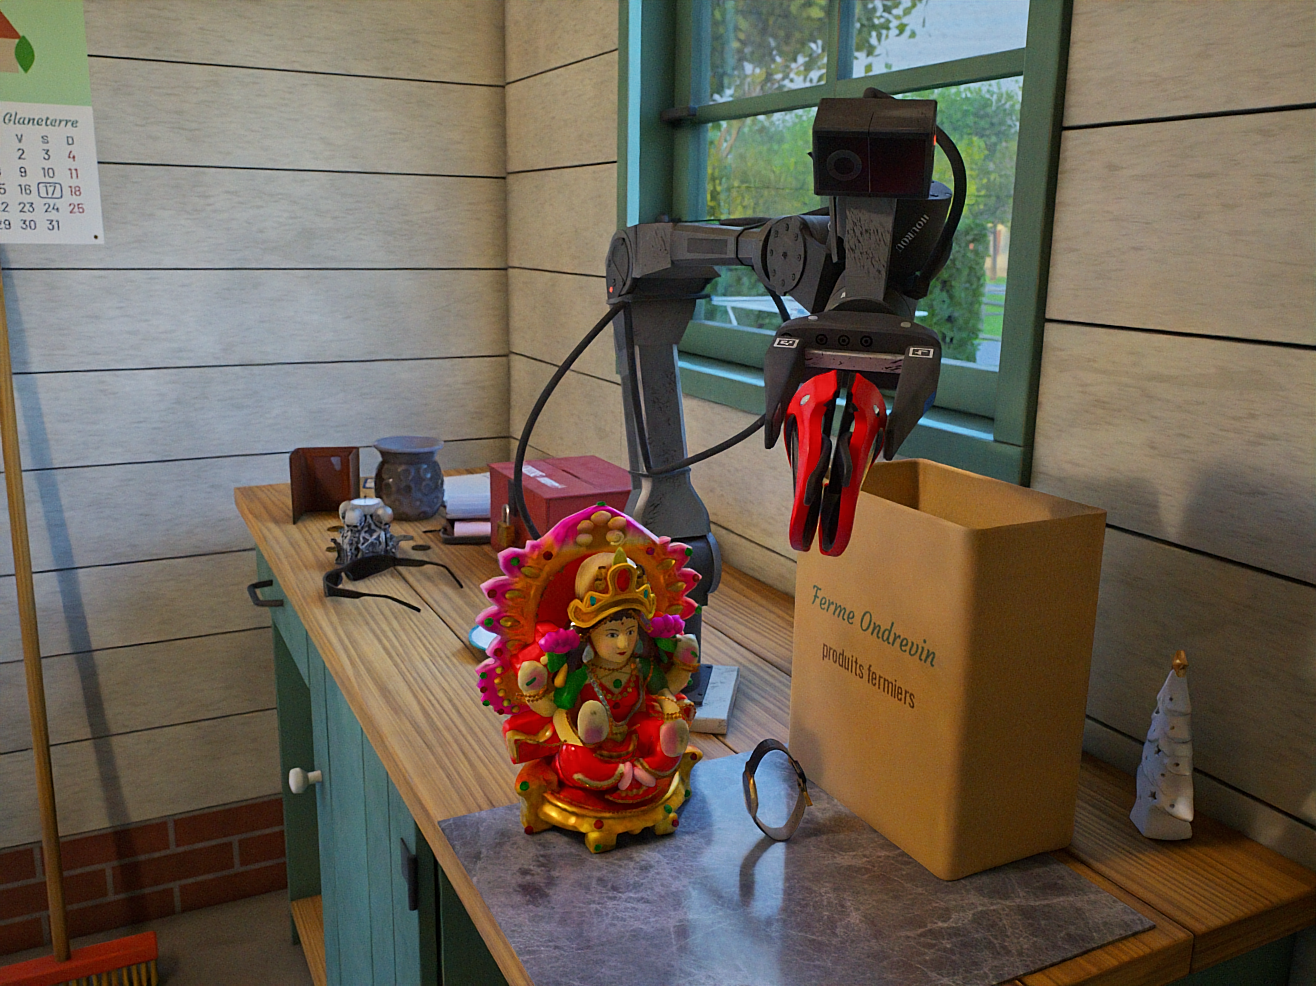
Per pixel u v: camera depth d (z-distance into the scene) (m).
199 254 2.018
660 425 1.061
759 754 0.835
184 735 2.178
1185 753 0.847
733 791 0.925
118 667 2.099
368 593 1.342
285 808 2.090
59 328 1.942
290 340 2.119
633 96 1.706
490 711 1.076
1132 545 0.953
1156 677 0.943
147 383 2.023
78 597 2.042
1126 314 0.939
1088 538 0.796
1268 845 0.864
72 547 2.022
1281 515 0.832
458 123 2.178
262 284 2.076
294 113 2.041
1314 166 0.787
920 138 0.614
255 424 2.121
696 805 0.902
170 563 2.102
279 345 2.112
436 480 1.763
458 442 2.310
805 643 0.936
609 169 1.810
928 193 0.641
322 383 2.162
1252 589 0.857
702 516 1.071
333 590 1.361
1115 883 0.811
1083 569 0.800
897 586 0.820
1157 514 0.929
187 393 2.056
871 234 0.661
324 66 2.049
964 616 0.759
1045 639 0.797
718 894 0.781
